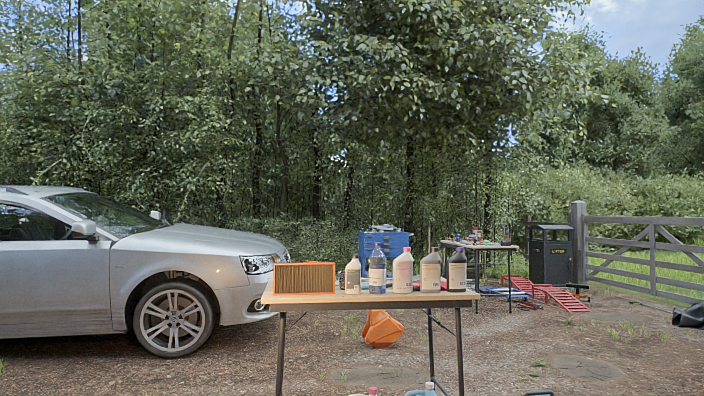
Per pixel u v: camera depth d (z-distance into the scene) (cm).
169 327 373.2
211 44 806.2
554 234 784.8
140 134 788.6
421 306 216.4
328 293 218.5
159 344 372.1
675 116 1960.7
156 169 760.7
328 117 744.0
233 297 380.9
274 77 826.9
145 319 372.0
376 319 404.1
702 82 1793.9
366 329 419.9
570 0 726.4
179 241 387.1
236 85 895.0
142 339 366.3
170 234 403.1
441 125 787.9
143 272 365.4
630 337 425.0
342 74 729.9
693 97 1735.9
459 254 226.7
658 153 2005.3
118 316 364.5
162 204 795.6
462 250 227.2
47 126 808.5
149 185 769.6
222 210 797.9
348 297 211.4
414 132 899.7
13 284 352.7
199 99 794.1
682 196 1518.9
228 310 381.0
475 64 805.9
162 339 377.5
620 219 660.2
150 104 746.0
